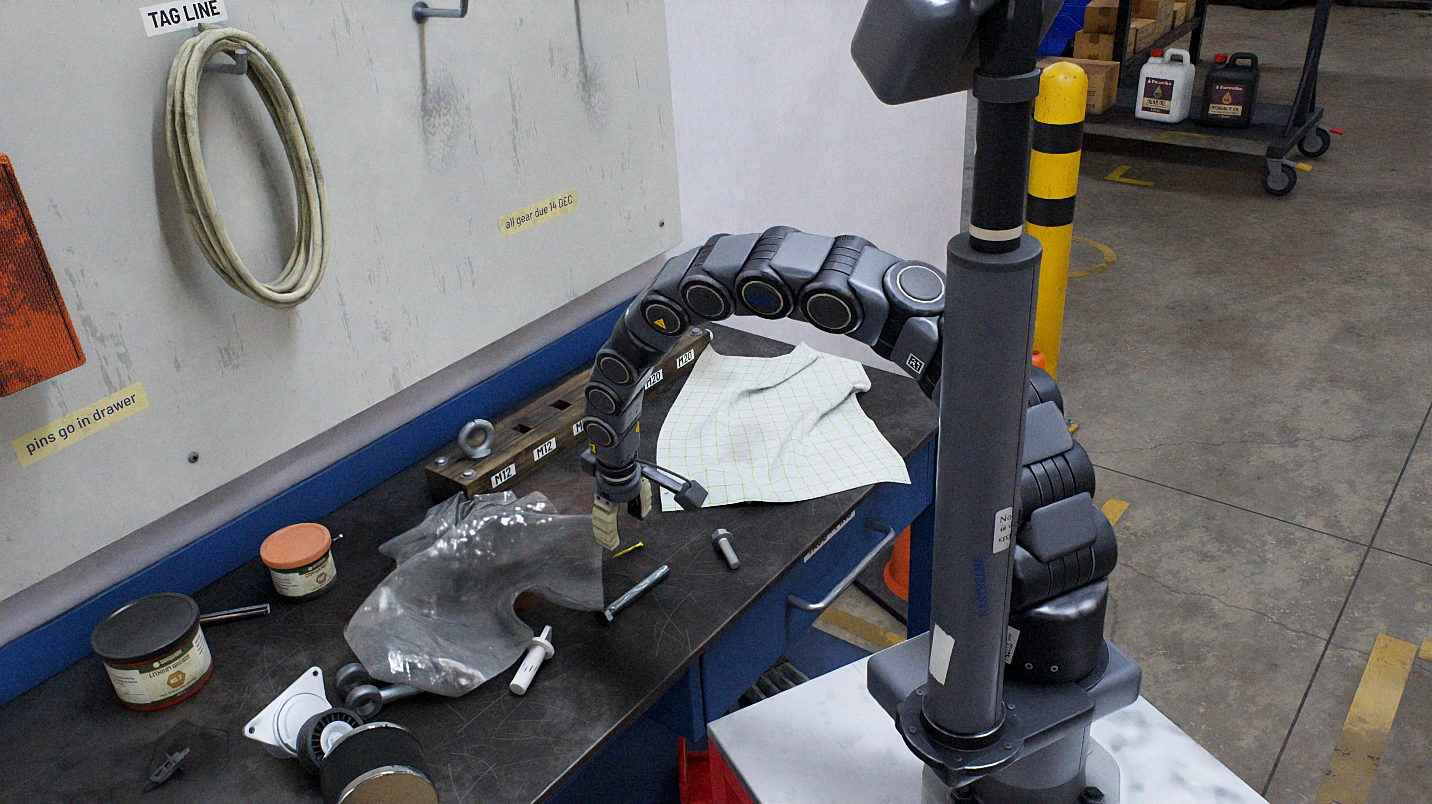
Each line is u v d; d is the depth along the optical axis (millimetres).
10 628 1179
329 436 1434
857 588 2580
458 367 1578
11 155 1023
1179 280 3900
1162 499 2809
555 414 1550
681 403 1642
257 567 1362
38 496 1120
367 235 1346
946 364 672
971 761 790
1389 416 3078
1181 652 2346
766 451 1516
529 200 1541
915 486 1617
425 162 1386
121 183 1105
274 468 1381
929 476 1654
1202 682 2270
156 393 1189
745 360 1746
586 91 1573
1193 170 4837
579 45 1540
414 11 1314
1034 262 627
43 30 1017
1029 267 626
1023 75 582
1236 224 4297
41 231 1059
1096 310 3738
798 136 2107
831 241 896
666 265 987
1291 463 2913
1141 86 4761
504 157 1485
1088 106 4923
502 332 1565
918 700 842
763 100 1989
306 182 1204
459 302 1488
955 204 2727
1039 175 2711
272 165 1226
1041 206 2739
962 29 585
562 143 1562
